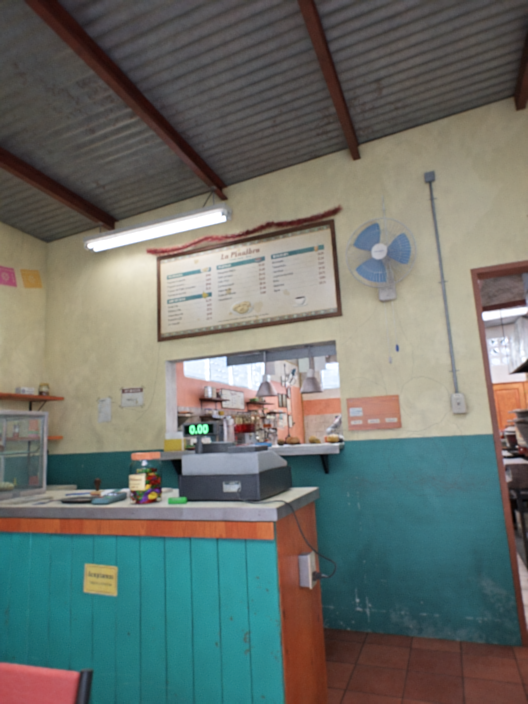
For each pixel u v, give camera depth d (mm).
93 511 1774
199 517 1611
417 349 2847
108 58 2291
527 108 2822
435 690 2071
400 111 2910
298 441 3093
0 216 3652
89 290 3871
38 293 3970
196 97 2632
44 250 4087
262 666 1472
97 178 3267
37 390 3844
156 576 1654
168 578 1636
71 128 2764
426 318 2855
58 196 3248
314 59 2437
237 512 1564
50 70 2342
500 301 7729
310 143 3121
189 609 1590
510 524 2534
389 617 2683
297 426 10407
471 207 2855
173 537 1652
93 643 1705
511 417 8800
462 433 2687
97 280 3855
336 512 2878
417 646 2499
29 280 3861
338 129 3030
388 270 2929
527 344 5619
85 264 3929
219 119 2827
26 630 1822
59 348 3896
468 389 2710
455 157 2936
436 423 2745
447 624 2572
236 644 1514
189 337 3442
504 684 2090
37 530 1863
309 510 1911
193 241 3508
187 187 3511
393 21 2268
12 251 3769
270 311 3238
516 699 1971
